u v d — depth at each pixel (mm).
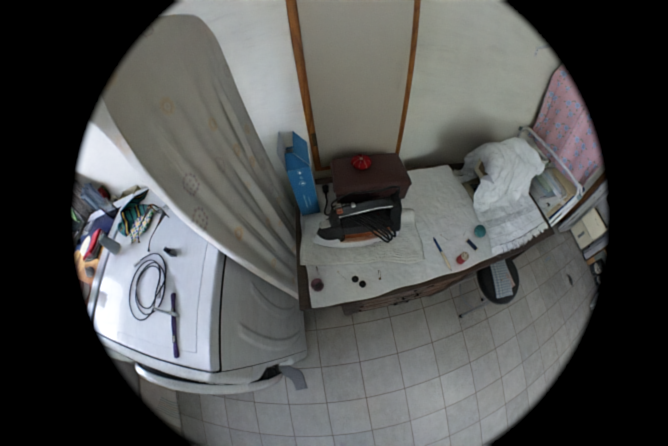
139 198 551
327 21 381
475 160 697
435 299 1183
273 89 565
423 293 889
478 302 1123
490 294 759
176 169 237
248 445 602
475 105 687
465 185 780
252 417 747
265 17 352
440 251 600
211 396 794
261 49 437
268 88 557
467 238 627
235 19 328
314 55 468
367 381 917
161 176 201
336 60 492
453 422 654
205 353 275
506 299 724
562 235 1308
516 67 483
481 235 594
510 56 446
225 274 422
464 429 598
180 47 197
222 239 346
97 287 316
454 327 1052
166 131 207
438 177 809
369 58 496
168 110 206
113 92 92
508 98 633
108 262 384
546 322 881
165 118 202
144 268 376
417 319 1120
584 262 1054
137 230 458
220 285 388
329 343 1071
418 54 508
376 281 567
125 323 274
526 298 1052
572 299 896
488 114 725
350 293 550
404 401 812
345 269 595
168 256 404
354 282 564
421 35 445
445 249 610
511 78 537
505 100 645
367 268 594
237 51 419
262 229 561
